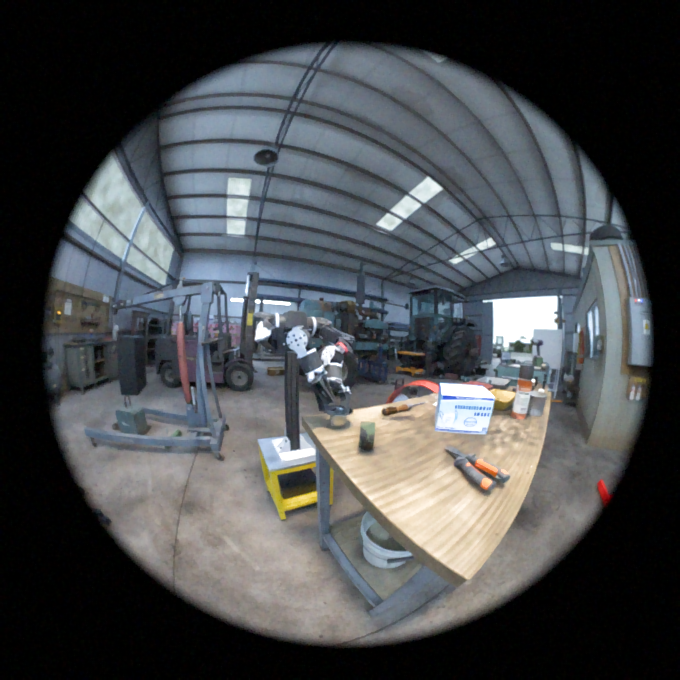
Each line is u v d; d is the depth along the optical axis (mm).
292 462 807
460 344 5320
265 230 6307
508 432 382
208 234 5514
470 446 360
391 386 4563
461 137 1857
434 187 4395
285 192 4599
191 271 6219
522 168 1694
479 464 260
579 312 1959
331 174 4099
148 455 773
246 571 294
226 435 1606
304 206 5371
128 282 2485
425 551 113
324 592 269
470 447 355
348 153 3329
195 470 922
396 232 7021
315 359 494
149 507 340
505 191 3019
